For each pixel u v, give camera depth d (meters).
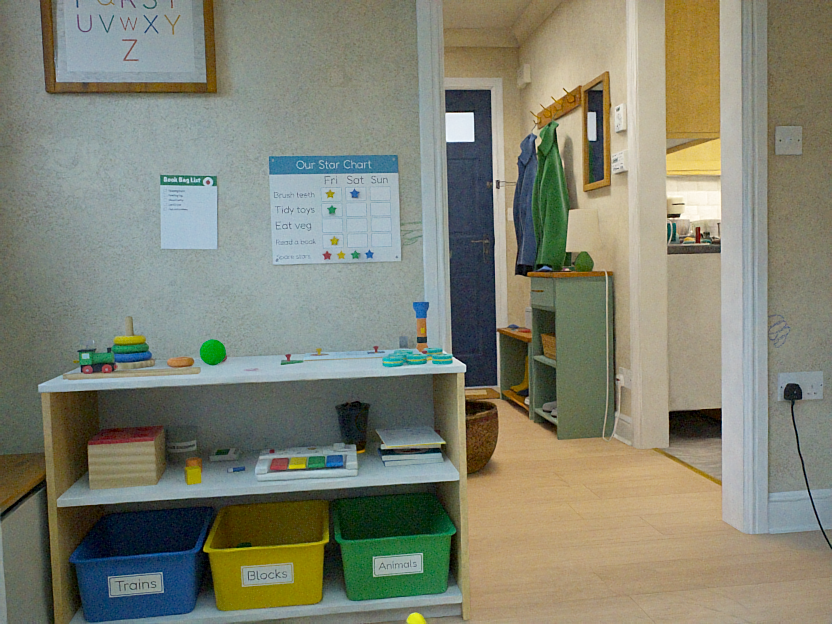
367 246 2.183
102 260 2.093
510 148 5.233
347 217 2.171
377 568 1.839
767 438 2.368
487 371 5.300
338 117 2.156
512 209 5.250
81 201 2.078
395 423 2.193
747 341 2.349
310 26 2.132
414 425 2.201
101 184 2.082
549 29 4.548
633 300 3.466
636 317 3.450
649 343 3.449
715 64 3.500
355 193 2.161
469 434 3.051
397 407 2.191
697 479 2.979
